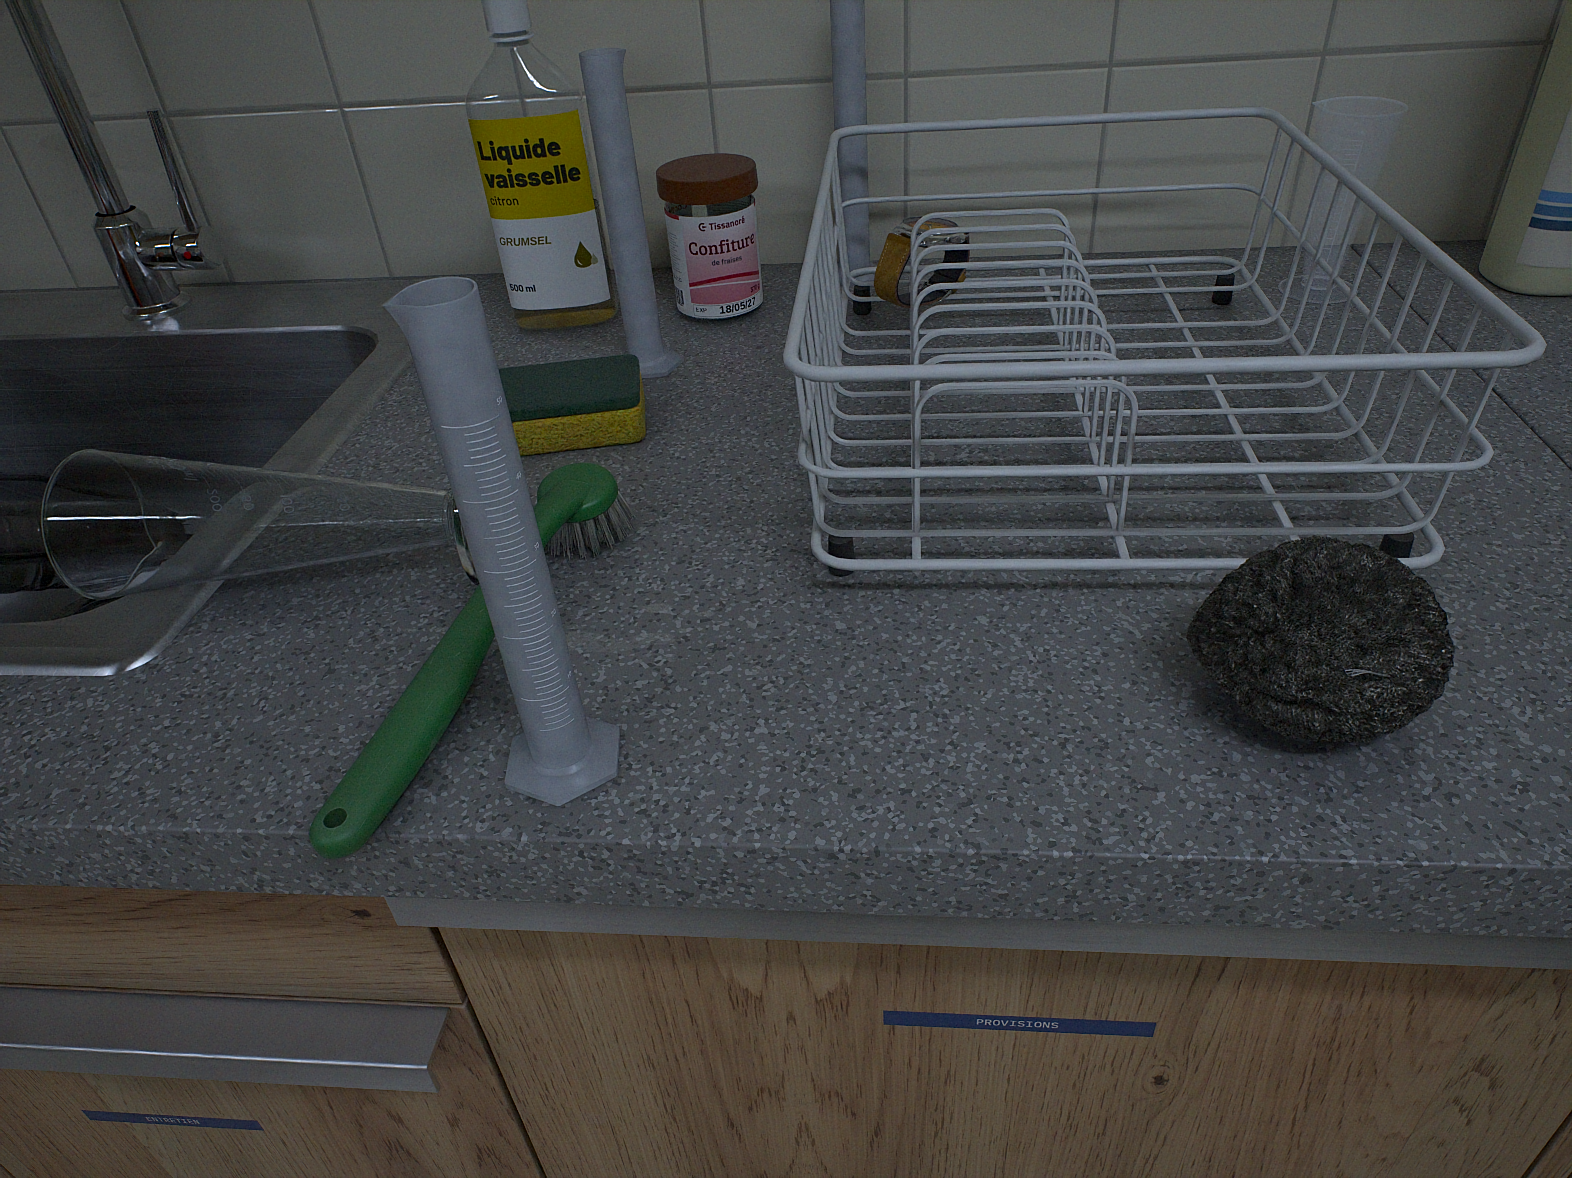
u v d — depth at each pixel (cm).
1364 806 38.7
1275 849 37.4
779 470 61.1
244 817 42.0
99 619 53.2
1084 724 43.0
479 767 43.3
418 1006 55.7
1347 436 55.6
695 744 43.6
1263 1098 53.8
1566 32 66.5
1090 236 85.0
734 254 76.0
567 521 53.6
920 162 82.7
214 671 49.6
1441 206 81.3
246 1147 68.0
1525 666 44.0
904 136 81.7
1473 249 81.0
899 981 50.4
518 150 72.1
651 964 51.4
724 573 53.2
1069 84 78.5
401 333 81.1
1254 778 40.1
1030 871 38.6
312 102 84.1
